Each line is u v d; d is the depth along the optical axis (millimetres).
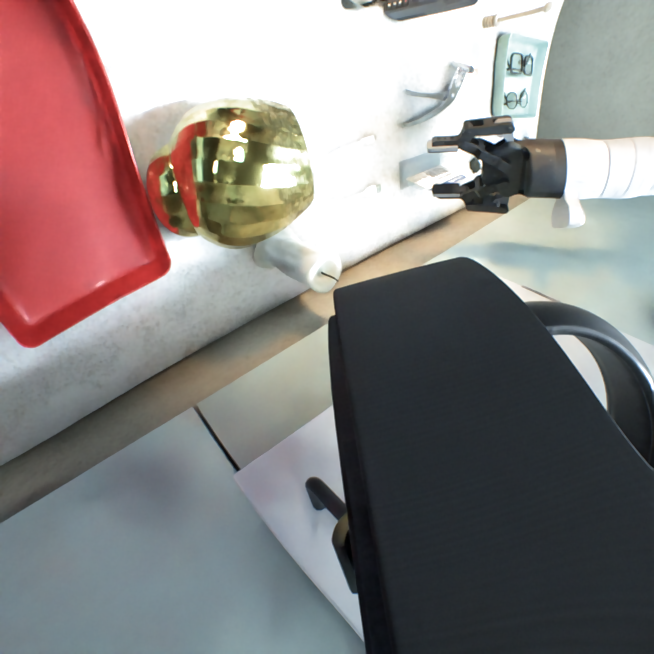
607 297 399
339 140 441
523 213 629
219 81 310
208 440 311
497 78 581
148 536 236
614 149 311
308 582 205
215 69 301
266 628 182
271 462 202
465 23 480
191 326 421
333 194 476
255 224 274
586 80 719
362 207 522
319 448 207
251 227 276
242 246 305
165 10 248
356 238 543
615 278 429
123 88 257
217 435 315
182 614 190
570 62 726
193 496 265
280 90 357
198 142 232
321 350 392
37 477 305
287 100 368
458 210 702
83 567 216
